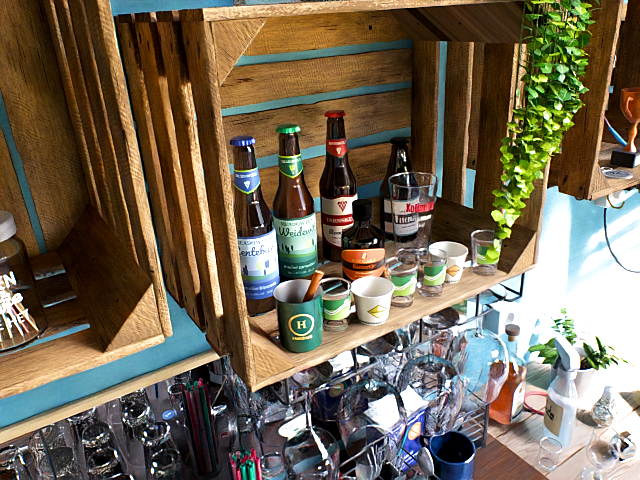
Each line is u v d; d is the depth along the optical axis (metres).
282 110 0.832
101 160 0.575
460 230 0.900
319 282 0.644
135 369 0.845
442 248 0.809
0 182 0.655
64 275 0.644
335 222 0.834
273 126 0.832
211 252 0.601
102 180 0.585
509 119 0.799
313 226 0.758
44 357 0.489
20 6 0.610
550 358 1.351
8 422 0.762
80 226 0.697
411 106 0.971
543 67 0.616
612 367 1.463
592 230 1.474
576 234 1.435
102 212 0.647
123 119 0.433
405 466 1.099
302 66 0.827
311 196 0.914
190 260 0.672
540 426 1.278
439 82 1.001
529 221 0.813
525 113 0.635
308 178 0.899
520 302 1.391
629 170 0.962
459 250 0.799
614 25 0.750
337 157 0.805
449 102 0.888
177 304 0.849
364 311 0.684
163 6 0.700
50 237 0.706
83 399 0.804
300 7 0.484
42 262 0.682
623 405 1.328
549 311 1.486
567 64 0.660
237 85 0.780
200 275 0.641
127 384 0.832
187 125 0.542
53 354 0.493
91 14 0.420
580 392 1.345
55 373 0.469
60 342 0.510
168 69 0.543
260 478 0.883
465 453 1.005
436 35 0.862
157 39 0.567
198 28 0.448
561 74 0.644
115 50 0.413
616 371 1.447
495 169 0.842
